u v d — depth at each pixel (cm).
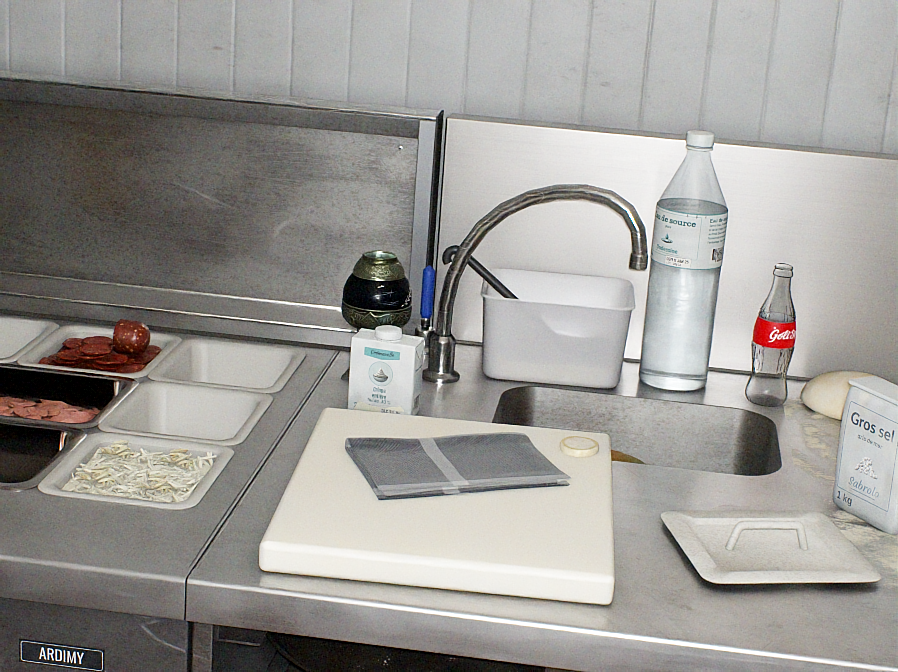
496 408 194.7
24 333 212.6
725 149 205.8
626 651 142.3
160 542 152.7
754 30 205.7
